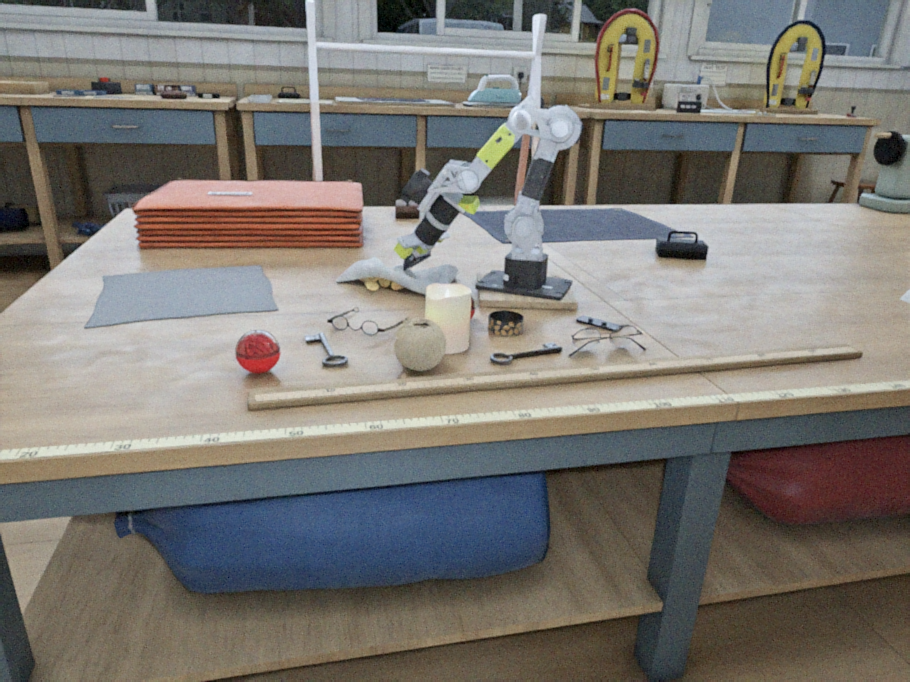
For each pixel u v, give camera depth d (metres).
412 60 3.863
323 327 1.179
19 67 3.456
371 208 2.208
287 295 1.337
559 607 1.159
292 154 3.908
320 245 1.699
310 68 2.714
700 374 1.047
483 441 0.886
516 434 0.894
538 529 1.145
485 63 3.959
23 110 3.024
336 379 0.984
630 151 3.748
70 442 0.797
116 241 1.688
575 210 2.293
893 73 4.575
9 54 3.426
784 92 4.449
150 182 3.794
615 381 1.012
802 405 0.988
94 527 1.313
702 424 1.010
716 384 1.014
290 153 3.903
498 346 1.126
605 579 1.228
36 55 3.453
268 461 0.871
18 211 3.331
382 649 1.074
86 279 1.388
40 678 0.990
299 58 3.729
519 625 1.122
